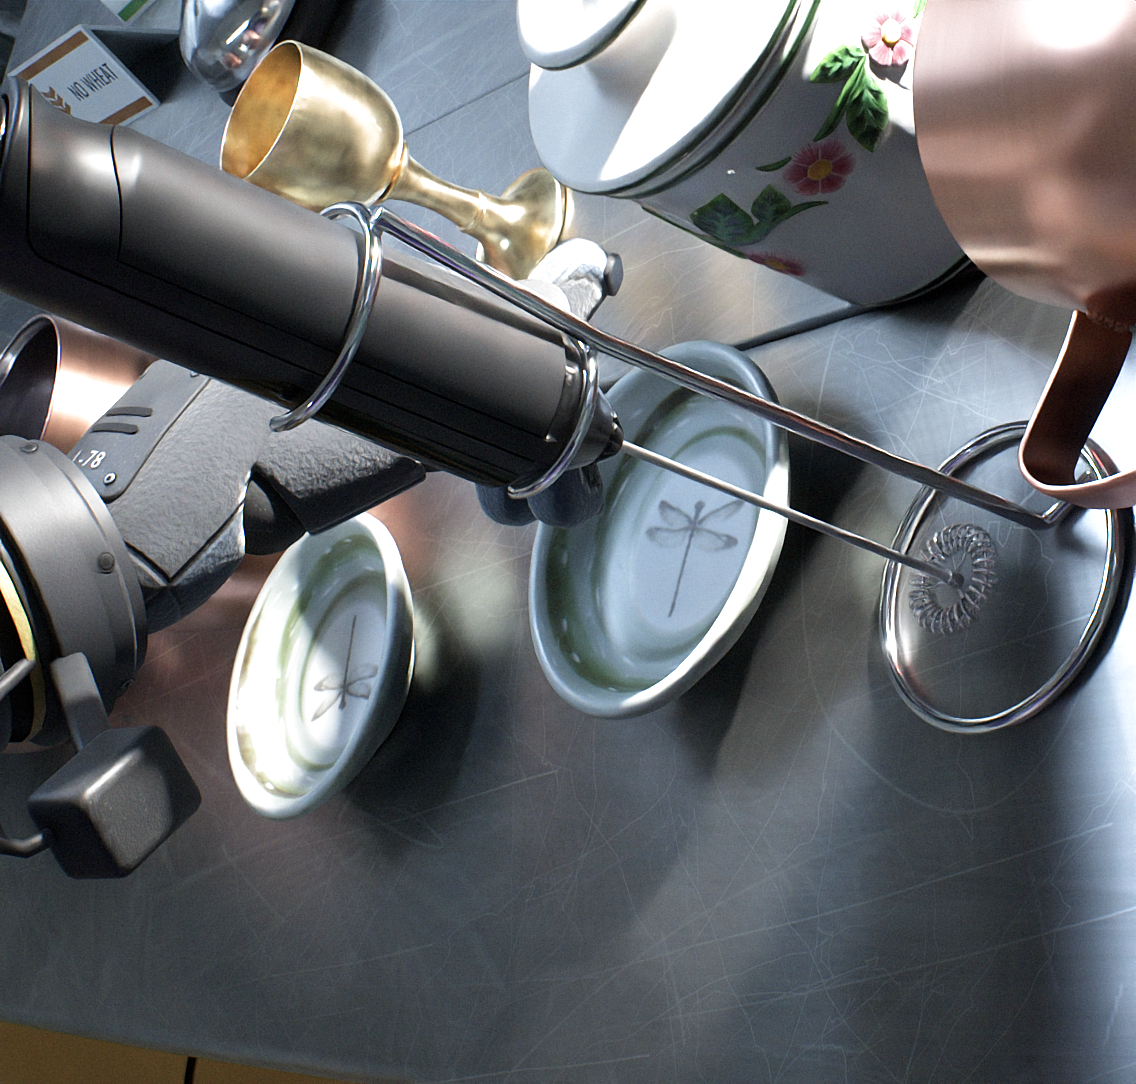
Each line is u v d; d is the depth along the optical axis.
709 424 0.555
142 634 0.430
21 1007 0.762
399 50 0.808
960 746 0.461
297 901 0.638
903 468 0.439
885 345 0.531
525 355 0.384
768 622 0.524
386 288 0.367
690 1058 0.485
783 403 0.553
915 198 0.499
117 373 0.667
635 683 0.531
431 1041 0.561
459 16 0.780
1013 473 0.482
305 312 0.356
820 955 0.467
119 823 0.354
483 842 0.577
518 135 0.711
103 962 0.722
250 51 0.856
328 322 0.359
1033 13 0.384
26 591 0.405
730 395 0.413
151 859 0.721
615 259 0.481
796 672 0.510
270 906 0.649
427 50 0.789
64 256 0.333
